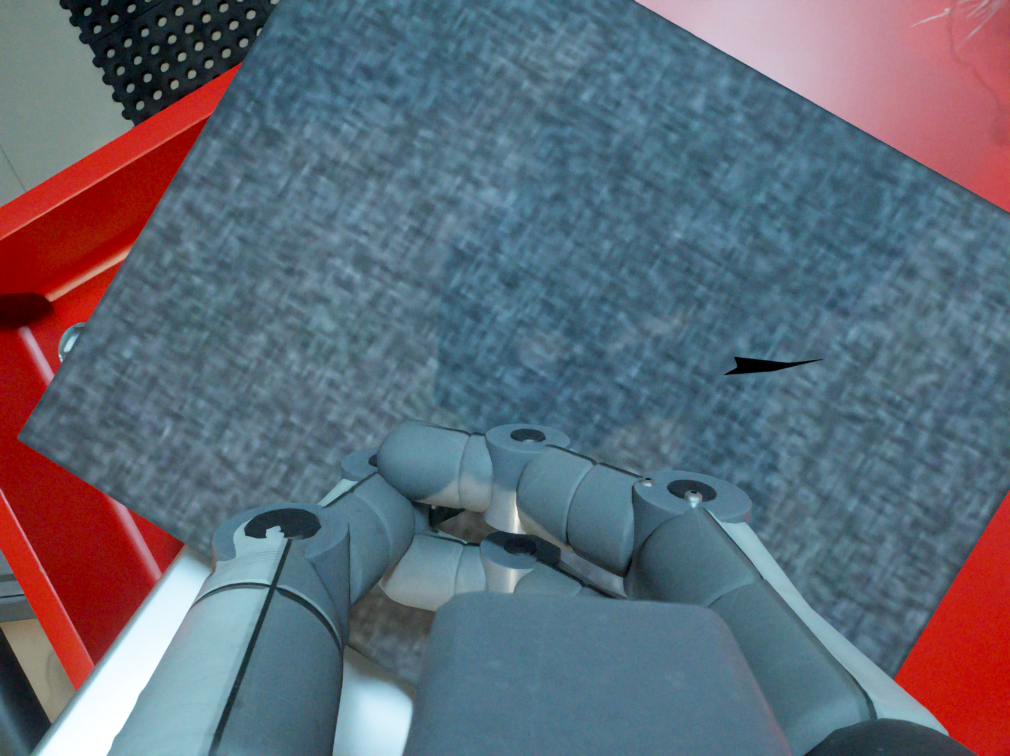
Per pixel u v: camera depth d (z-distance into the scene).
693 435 0.174
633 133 0.175
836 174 0.173
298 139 0.179
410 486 0.120
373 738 0.261
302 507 0.108
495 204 0.177
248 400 0.178
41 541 0.273
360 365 0.177
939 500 0.171
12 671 0.297
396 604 0.176
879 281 0.172
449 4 0.178
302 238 0.179
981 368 0.171
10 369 0.307
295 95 0.179
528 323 0.176
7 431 0.287
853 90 0.302
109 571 0.298
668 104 0.175
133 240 0.319
